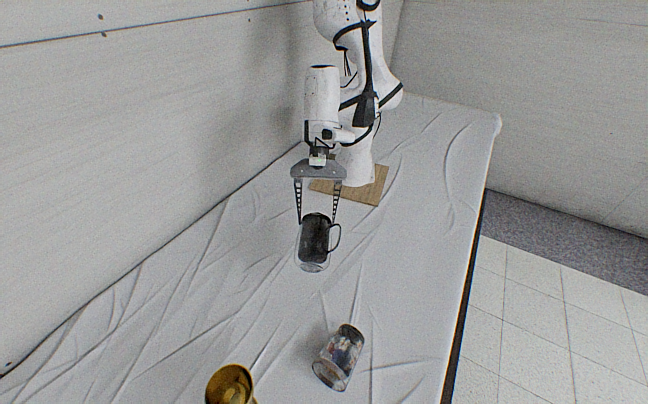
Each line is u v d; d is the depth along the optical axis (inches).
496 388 49.11
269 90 39.97
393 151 51.90
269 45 36.69
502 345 54.73
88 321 25.94
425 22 76.12
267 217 37.61
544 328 57.67
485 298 62.30
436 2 72.56
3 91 17.42
